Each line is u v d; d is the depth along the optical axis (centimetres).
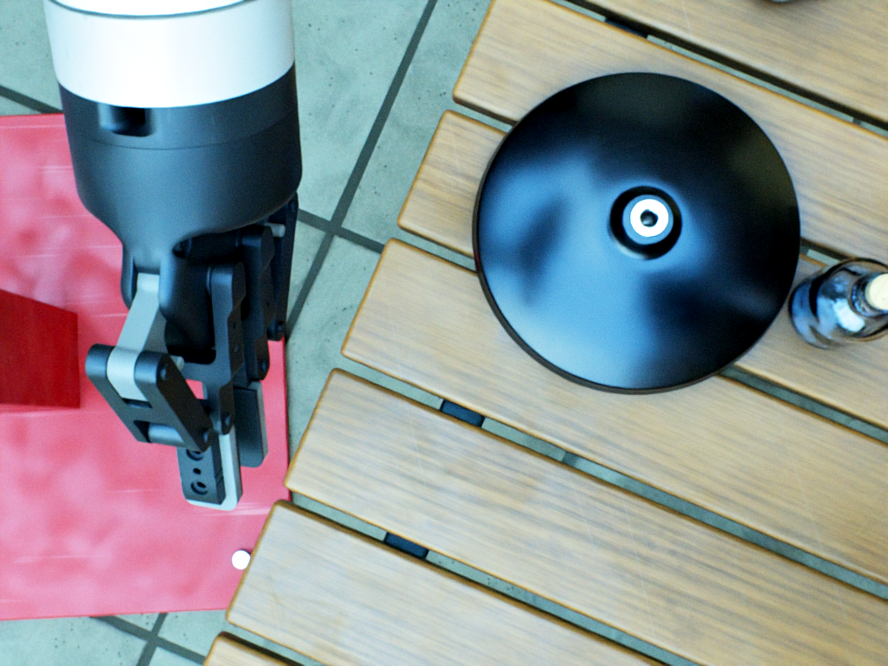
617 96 68.8
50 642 140.9
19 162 143.4
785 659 68.6
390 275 70.2
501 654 68.7
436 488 69.3
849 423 136.3
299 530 69.2
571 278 67.3
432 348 69.9
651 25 71.2
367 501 69.3
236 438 50.9
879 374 69.7
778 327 69.9
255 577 69.0
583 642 68.7
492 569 69.0
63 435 141.2
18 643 140.9
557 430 69.5
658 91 69.0
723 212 67.4
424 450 69.5
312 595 68.9
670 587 68.9
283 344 142.0
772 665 68.6
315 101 145.2
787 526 69.1
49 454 141.1
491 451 69.5
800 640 68.7
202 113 41.5
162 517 140.5
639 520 69.2
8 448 141.1
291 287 143.7
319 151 144.8
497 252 68.5
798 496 69.2
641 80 69.3
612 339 67.5
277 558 69.1
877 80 70.8
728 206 67.5
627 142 67.7
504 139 69.8
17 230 142.9
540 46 71.0
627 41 71.0
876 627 68.7
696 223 67.0
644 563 69.0
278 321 53.3
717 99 69.3
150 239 43.7
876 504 69.2
